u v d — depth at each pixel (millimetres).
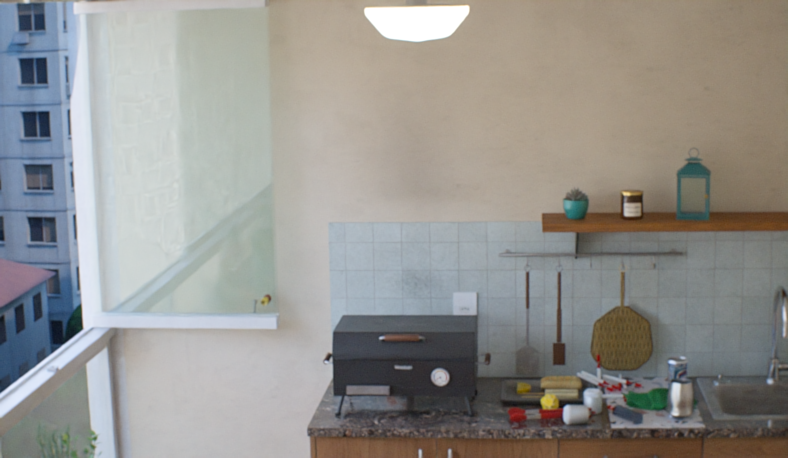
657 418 4296
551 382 4596
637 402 4416
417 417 4392
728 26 4544
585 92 4635
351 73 4711
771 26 4527
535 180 4705
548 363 4801
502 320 4793
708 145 4619
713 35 4555
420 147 4729
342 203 4792
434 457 4327
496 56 4648
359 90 4718
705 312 4710
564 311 4763
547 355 4796
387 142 4738
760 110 4579
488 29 4635
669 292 4712
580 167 4681
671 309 4721
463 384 4360
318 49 4710
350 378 4397
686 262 4688
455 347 4349
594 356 4713
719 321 4710
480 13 4629
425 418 4379
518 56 4640
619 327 4686
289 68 4732
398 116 4719
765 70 4555
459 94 4683
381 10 2454
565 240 4721
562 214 4675
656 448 4244
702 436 4180
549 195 4709
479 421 4332
